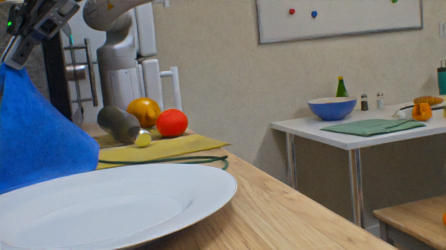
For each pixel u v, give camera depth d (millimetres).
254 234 325
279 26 2126
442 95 2217
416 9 2351
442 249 1251
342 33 2224
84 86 1255
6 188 510
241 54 2092
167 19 1976
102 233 343
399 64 2362
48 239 342
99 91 1269
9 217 376
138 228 346
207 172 432
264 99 2146
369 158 2353
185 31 2004
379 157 2372
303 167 2240
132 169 481
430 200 1611
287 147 2103
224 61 2070
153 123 983
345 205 2333
